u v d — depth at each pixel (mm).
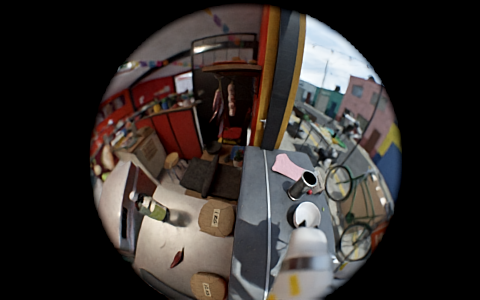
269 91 301
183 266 168
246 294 81
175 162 1149
